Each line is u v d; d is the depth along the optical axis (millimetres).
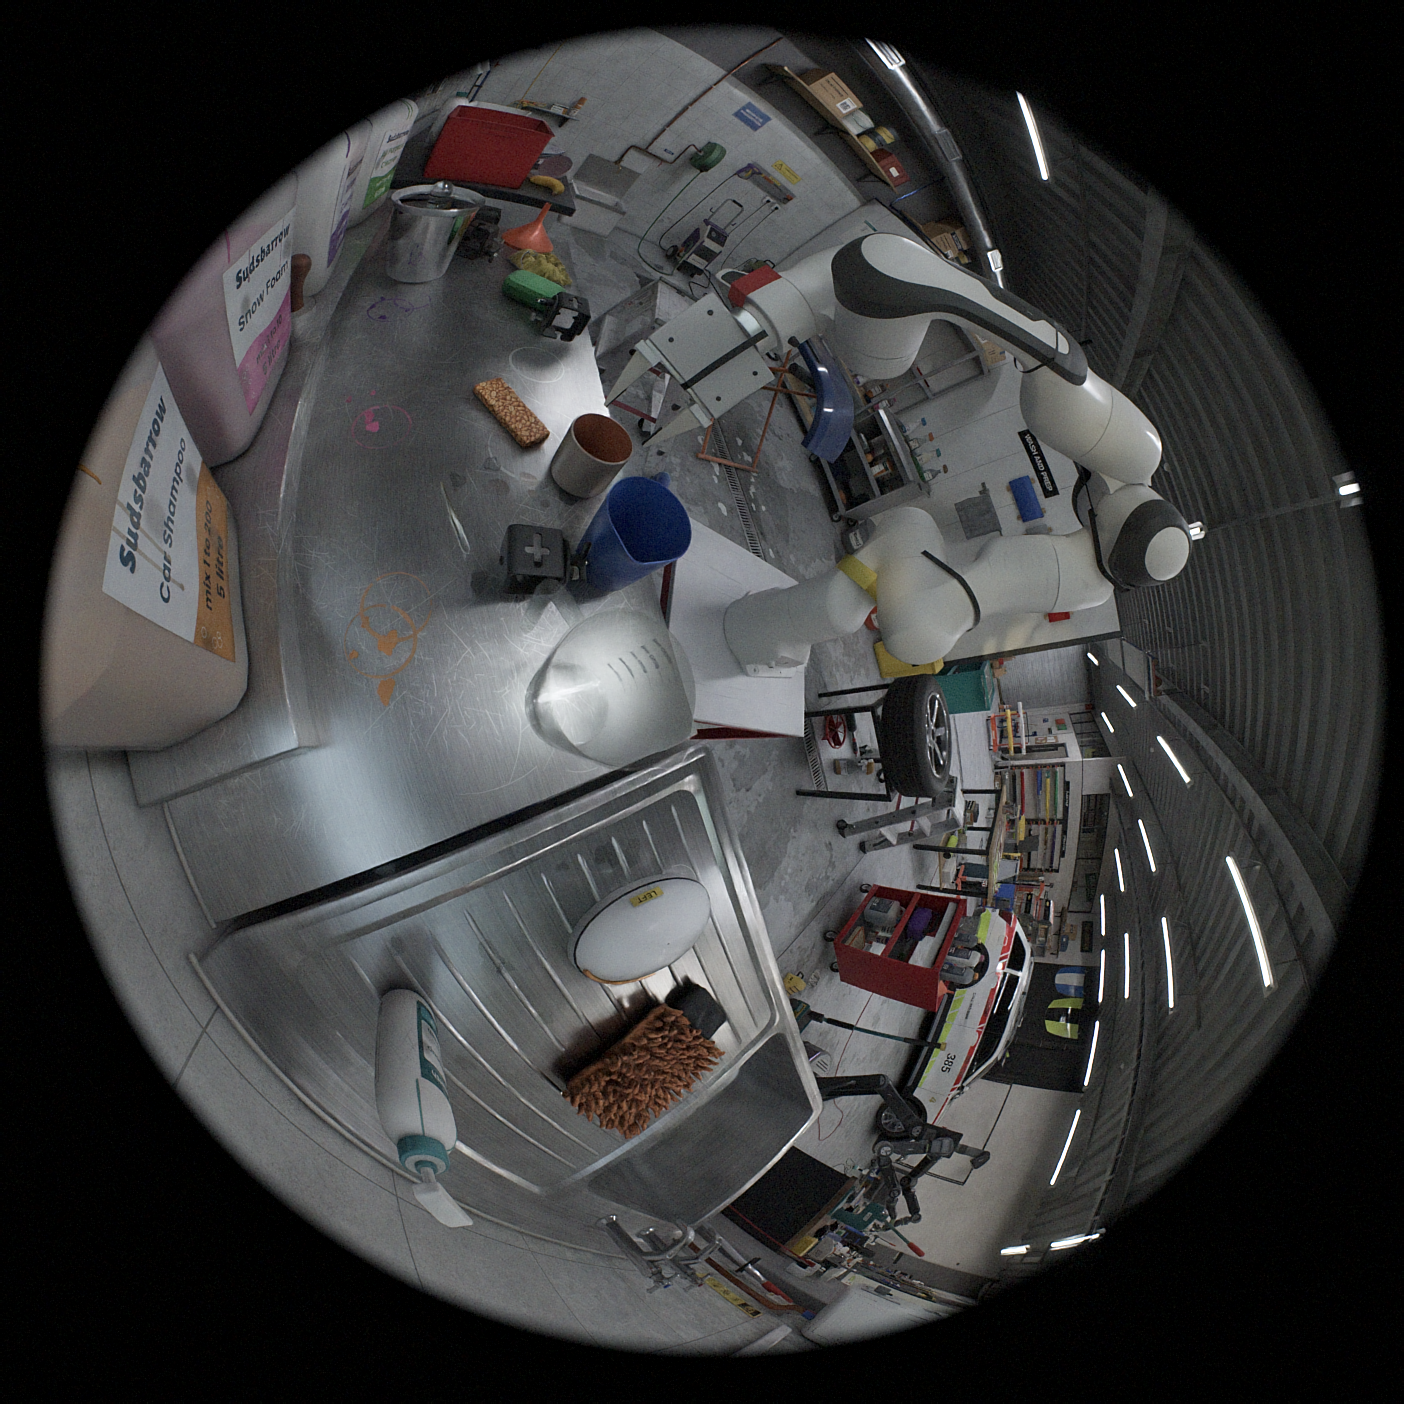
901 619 404
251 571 133
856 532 2806
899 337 211
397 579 258
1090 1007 3692
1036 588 336
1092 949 5109
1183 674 2405
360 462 224
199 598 71
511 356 334
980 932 4053
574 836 348
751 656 652
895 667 2925
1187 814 2176
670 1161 451
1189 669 2218
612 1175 304
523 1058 247
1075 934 5759
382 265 161
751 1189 699
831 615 516
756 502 2166
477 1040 227
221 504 85
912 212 1410
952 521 2496
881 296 165
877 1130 2799
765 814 1831
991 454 2064
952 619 381
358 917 191
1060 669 9038
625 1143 273
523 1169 171
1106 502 245
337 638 218
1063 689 9080
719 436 2032
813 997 1944
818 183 1235
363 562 235
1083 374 144
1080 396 165
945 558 417
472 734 296
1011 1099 2868
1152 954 2068
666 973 392
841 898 2251
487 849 286
